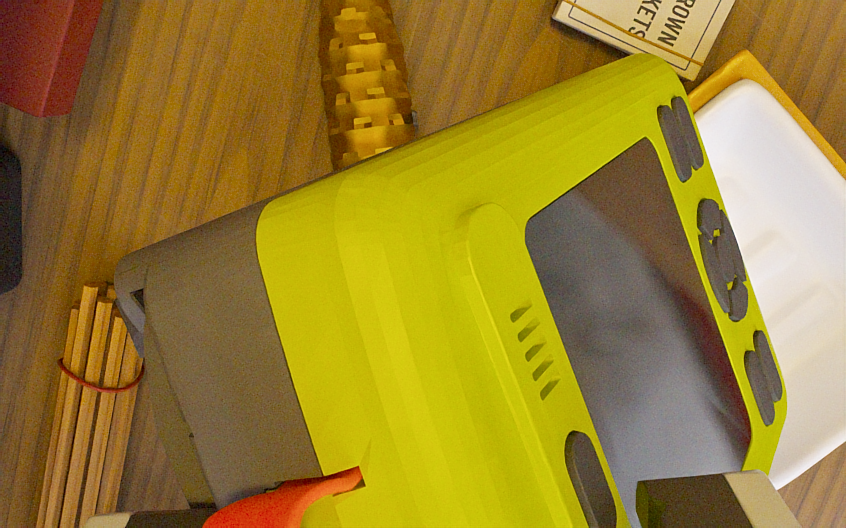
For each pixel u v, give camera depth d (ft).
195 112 1.160
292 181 1.166
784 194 1.014
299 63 1.135
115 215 1.197
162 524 0.350
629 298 0.468
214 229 0.344
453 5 1.104
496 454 0.325
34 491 1.289
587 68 1.104
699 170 0.631
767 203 1.042
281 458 0.329
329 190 0.322
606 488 0.368
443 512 0.312
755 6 1.072
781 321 1.059
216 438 0.347
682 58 1.044
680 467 0.469
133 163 1.181
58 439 1.168
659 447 0.452
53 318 1.234
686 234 0.574
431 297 0.319
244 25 1.132
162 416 0.375
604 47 1.097
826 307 1.050
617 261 0.467
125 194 1.190
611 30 1.045
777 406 0.646
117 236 1.202
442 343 0.318
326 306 0.314
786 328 1.059
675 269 0.539
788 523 0.327
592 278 0.435
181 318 0.344
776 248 1.043
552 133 0.439
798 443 1.017
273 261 0.318
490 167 0.378
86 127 1.177
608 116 0.507
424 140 0.384
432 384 0.313
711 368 0.549
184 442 0.374
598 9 1.042
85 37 0.984
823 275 1.051
